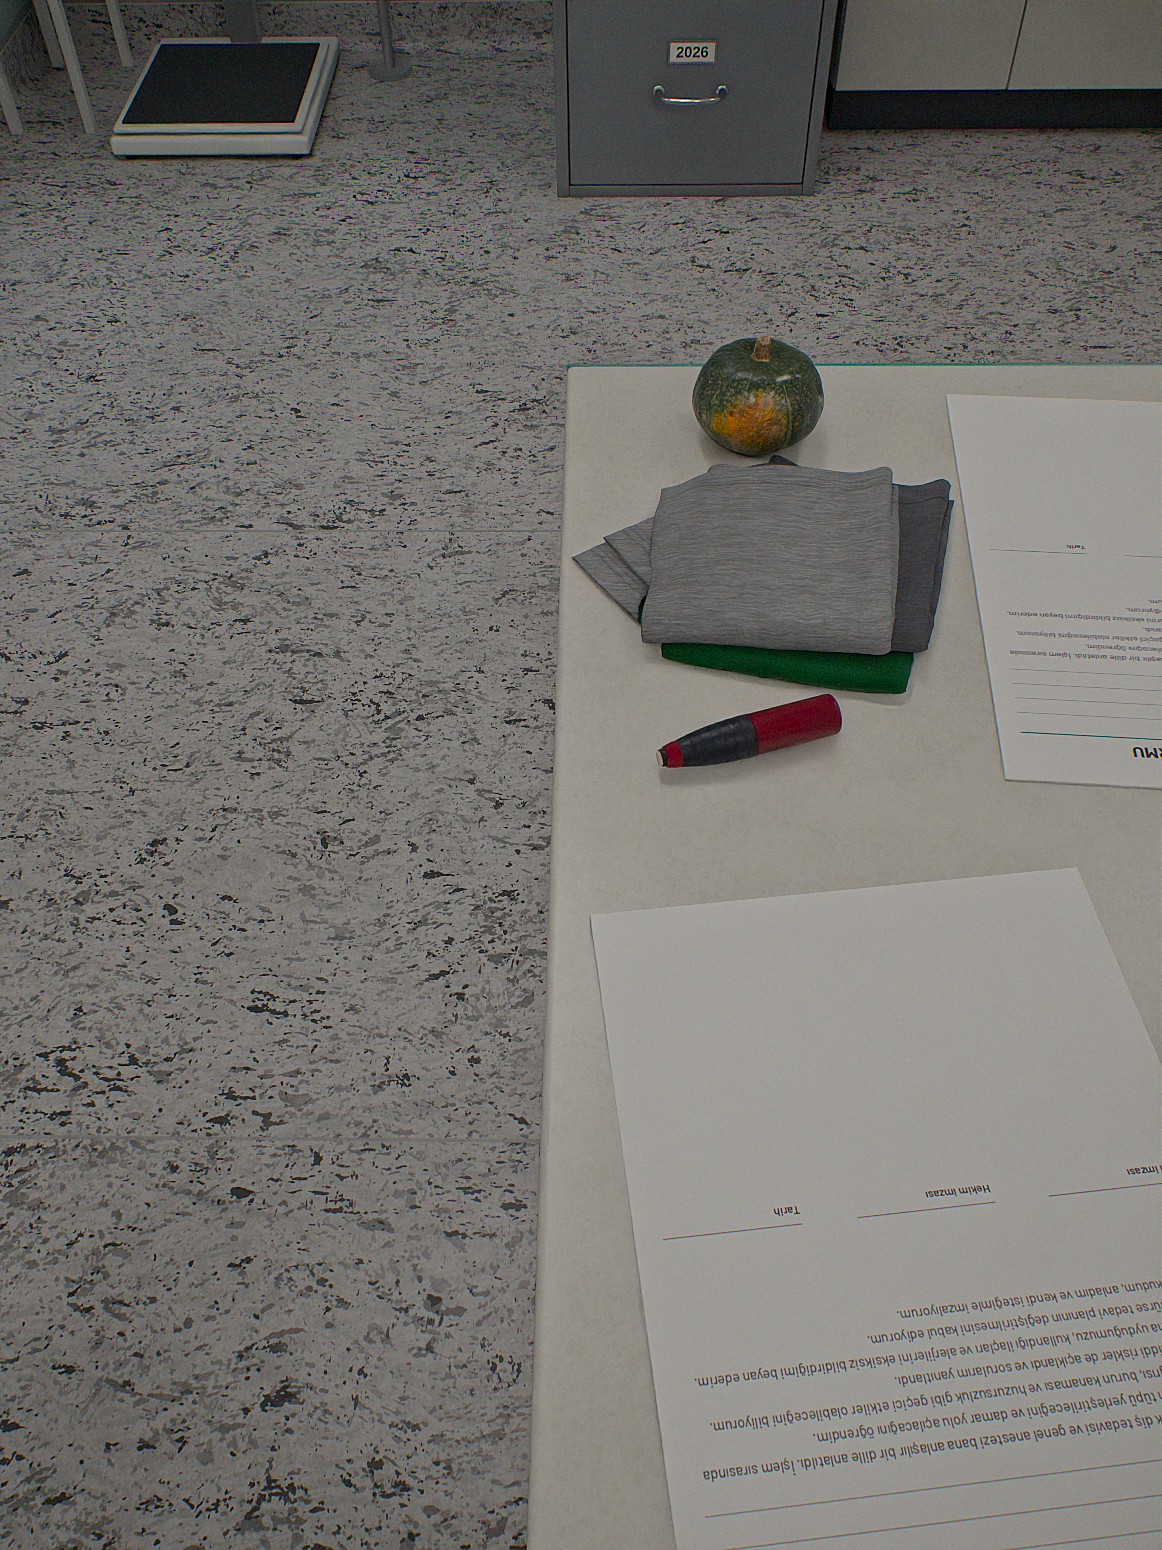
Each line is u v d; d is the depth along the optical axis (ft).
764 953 1.785
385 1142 4.204
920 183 8.102
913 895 1.842
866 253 7.590
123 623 5.726
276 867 4.892
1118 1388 1.432
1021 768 1.985
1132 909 1.831
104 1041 4.444
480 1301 3.887
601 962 1.780
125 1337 3.835
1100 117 8.477
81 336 7.148
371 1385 3.743
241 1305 3.888
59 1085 4.344
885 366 2.665
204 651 5.612
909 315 7.177
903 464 2.462
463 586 5.849
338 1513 3.540
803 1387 1.437
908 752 2.016
